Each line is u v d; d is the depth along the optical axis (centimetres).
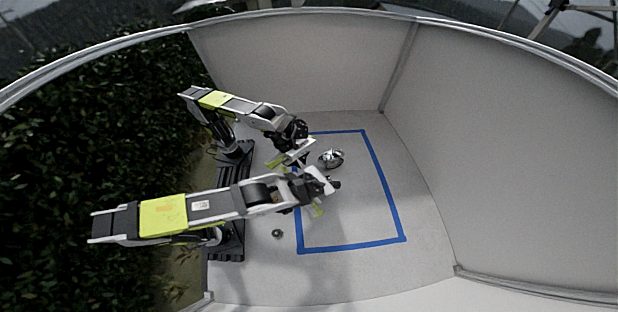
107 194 80.8
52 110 41.2
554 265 13.2
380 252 50.8
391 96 88.3
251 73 70.5
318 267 48.1
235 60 61.6
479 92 34.9
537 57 15.5
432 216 58.6
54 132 47.7
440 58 44.3
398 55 64.1
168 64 129.5
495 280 25.2
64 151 51.9
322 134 90.4
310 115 102.1
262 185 24.5
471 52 31.4
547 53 12.5
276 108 36.2
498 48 23.1
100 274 54.0
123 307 50.3
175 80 159.4
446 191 55.9
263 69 69.2
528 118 23.1
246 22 44.4
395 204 63.3
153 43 105.5
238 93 82.1
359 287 42.6
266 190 24.4
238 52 57.7
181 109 177.8
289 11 41.1
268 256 50.7
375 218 59.8
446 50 39.9
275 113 37.4
